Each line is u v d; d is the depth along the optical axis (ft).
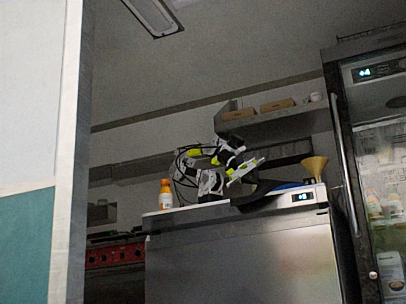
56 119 3.923
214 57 9.623
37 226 3.620
